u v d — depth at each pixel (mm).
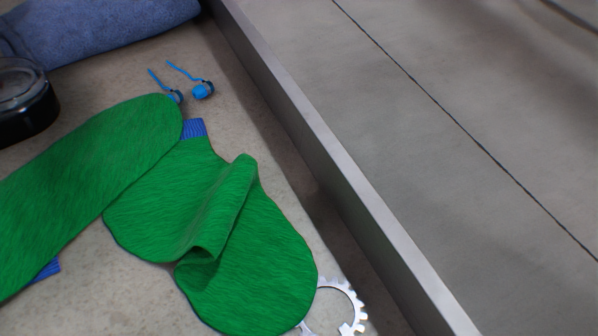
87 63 410
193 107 375
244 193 289
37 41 391
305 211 307
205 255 266
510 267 972
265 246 285
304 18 1626
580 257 994
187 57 422
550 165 1178
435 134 1243
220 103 379
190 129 354
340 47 1510
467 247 1002
